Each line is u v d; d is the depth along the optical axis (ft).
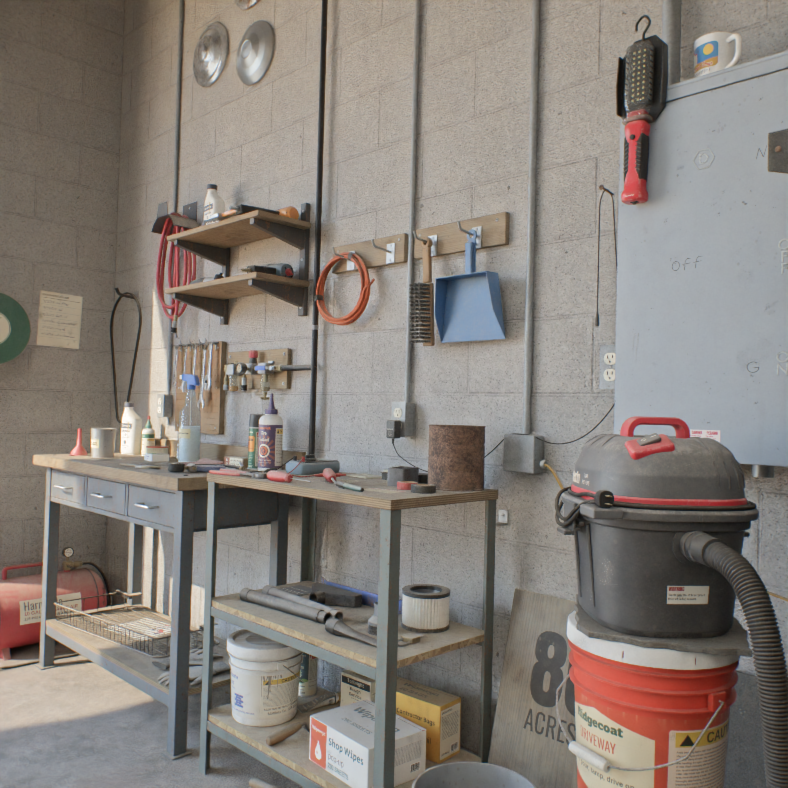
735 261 4.948
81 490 9.563
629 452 4.101
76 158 12.145
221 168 10.409
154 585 11.342
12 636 10.485
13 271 11.473
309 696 7.929
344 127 8.598
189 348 10.692
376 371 8.084
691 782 4.025
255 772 7.473
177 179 11.233
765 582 5.245
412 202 7.709
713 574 4.029
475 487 6.477
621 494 4.068
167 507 8.013
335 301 8.600
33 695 9.275
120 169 12.639
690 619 4.030
